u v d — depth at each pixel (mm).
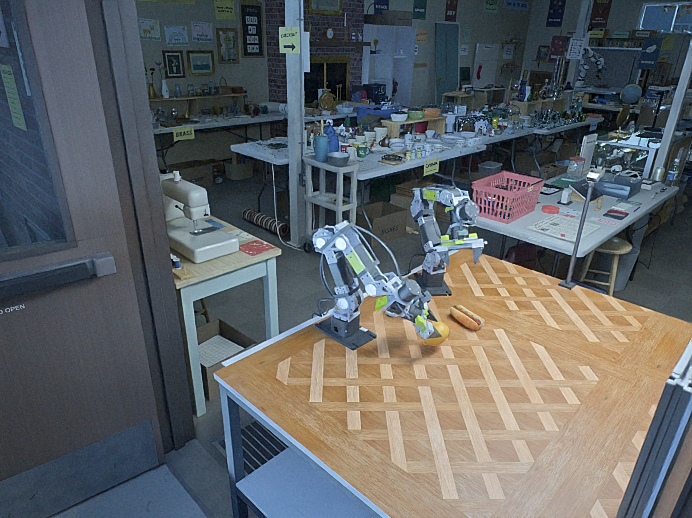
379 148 4512
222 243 2260
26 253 1499
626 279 3676
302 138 3958
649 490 677
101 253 1630
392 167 3985
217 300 3422
